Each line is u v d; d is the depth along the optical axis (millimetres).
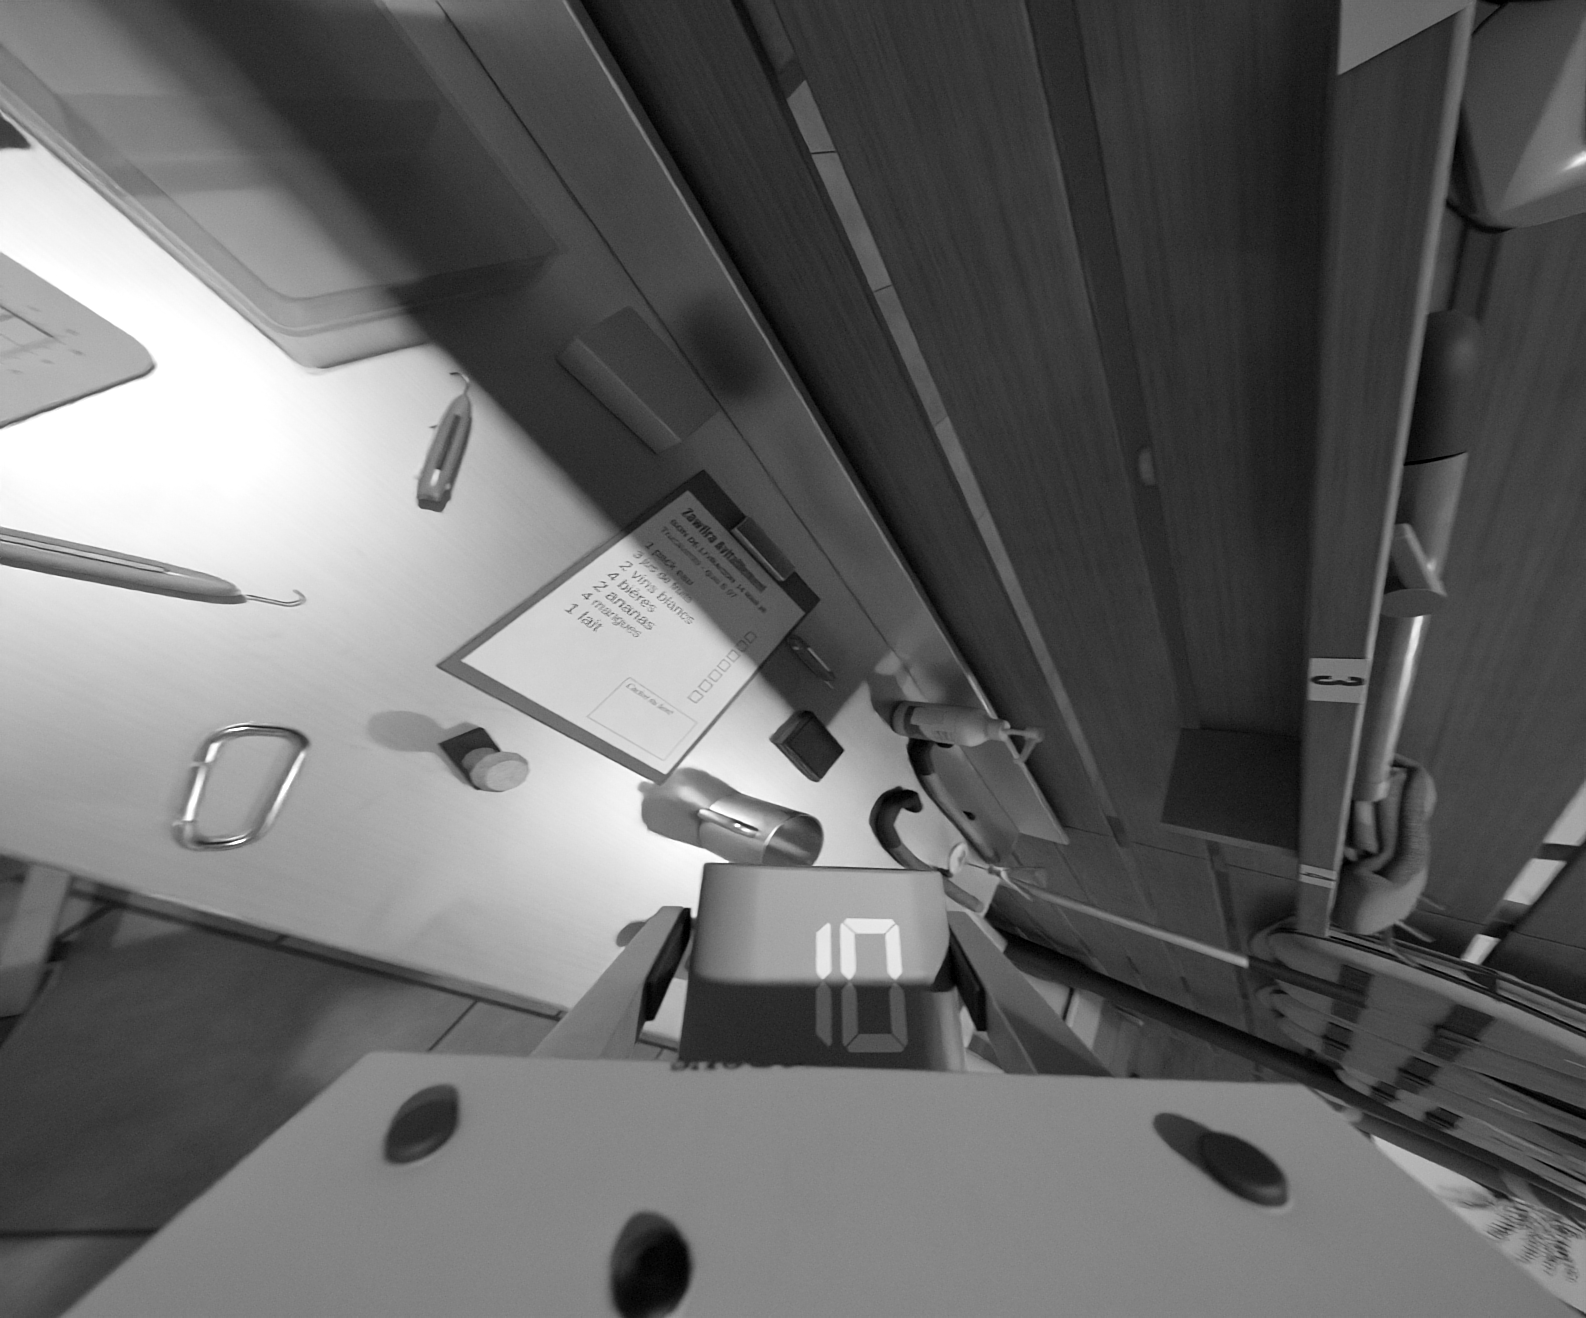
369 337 308
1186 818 511
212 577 252
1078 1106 53
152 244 250
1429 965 672
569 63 321
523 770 310
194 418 260
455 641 342
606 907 422
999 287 338
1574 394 262
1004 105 272
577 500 398
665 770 453
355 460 304
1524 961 669
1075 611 536
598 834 416
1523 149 129
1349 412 163
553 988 393
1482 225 186
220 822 269
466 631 347
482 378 350
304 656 291
